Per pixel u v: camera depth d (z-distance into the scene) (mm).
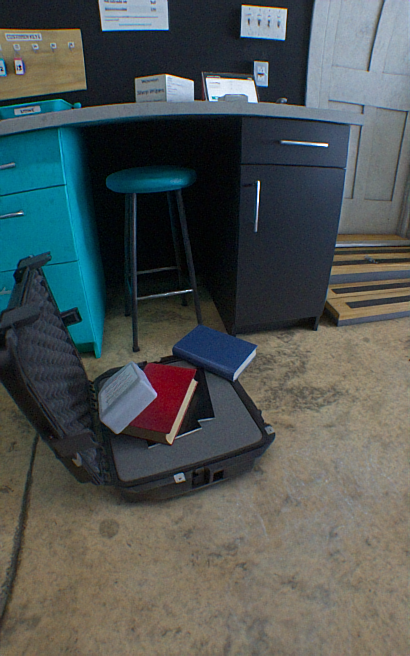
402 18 1340
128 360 1275
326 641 506
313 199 1066
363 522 696
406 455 850
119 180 1003
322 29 1180
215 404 925
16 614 542
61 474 840
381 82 1476
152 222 1591
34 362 565
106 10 1038
